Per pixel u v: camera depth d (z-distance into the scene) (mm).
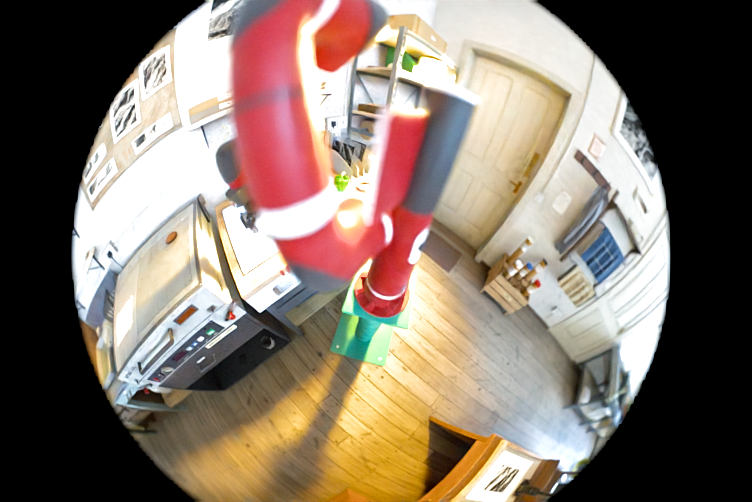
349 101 927
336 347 1181
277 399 854
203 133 385
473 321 1425
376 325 811
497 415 823
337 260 248
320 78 196
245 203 390
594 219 540
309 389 959
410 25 336
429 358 1201
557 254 1039
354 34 97
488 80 774
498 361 1169
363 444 734
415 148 208
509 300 1341
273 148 114
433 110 162
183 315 287
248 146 107
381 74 821
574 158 537
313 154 142
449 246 1972
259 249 580
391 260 415
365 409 921
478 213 1743
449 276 1716
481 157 1366
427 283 1636
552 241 1048
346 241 257
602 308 589
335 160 905
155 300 238
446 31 524
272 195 144
